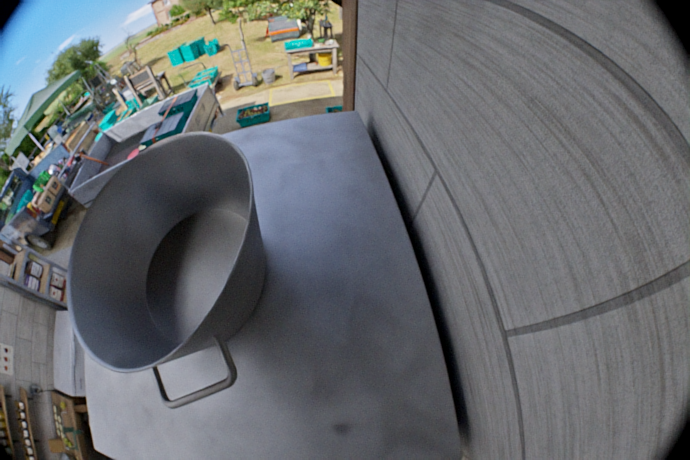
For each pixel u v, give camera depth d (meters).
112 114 3.816
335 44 3.793
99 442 0.163
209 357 0.278
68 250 2.471
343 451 0.221
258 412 0.245
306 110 3.672
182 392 0.248
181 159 0.300
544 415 0.114
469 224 0.241
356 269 0.340
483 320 0.229
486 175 0.195
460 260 0.271
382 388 0.262
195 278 0.328
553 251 0.126
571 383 0.095
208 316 0.158
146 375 0.252
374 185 0.412
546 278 0.135
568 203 0.107
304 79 4.315
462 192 0.243
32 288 0.858
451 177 0.260
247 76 4.630
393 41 0.296
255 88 4.239
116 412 0.208
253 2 7.815
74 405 0.818
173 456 0.192
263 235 0.368
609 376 0.062
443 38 0.182
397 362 0.278
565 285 0.115
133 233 0.303
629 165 0.053
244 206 0.340
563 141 0.098
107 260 0.249
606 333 0.073
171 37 11.547
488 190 0.197
